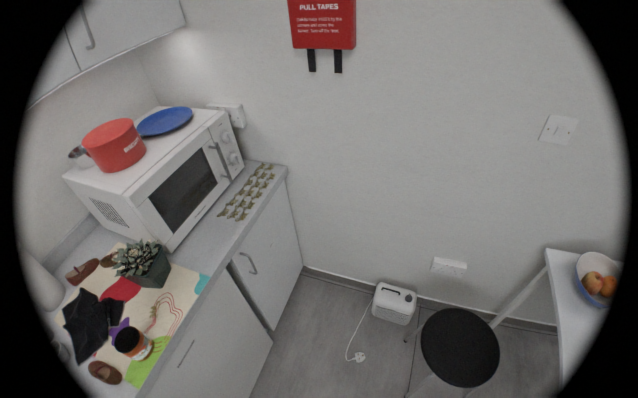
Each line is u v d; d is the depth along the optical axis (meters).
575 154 0.699
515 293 1.216
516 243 1.006
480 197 0.922
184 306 0.701
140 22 0.667
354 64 0.759
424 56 0.682
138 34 0.672
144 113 1.074
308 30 0.696
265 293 1.211
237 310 0.983
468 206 0.967
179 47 0.900
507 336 1.358
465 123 0.766
